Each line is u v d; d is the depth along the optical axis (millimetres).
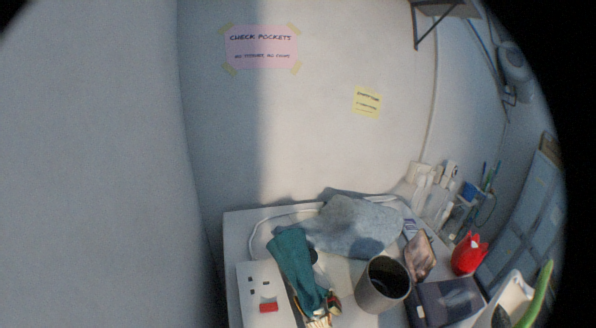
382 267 247
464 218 1016
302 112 359
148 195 163
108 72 73
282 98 334
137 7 66
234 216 431
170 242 214
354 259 313
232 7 189
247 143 388
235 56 264
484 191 641
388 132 407
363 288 220
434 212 734
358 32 228
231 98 320
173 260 214
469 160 532
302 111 357
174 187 254
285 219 418
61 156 50
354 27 220
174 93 246
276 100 336
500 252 576
